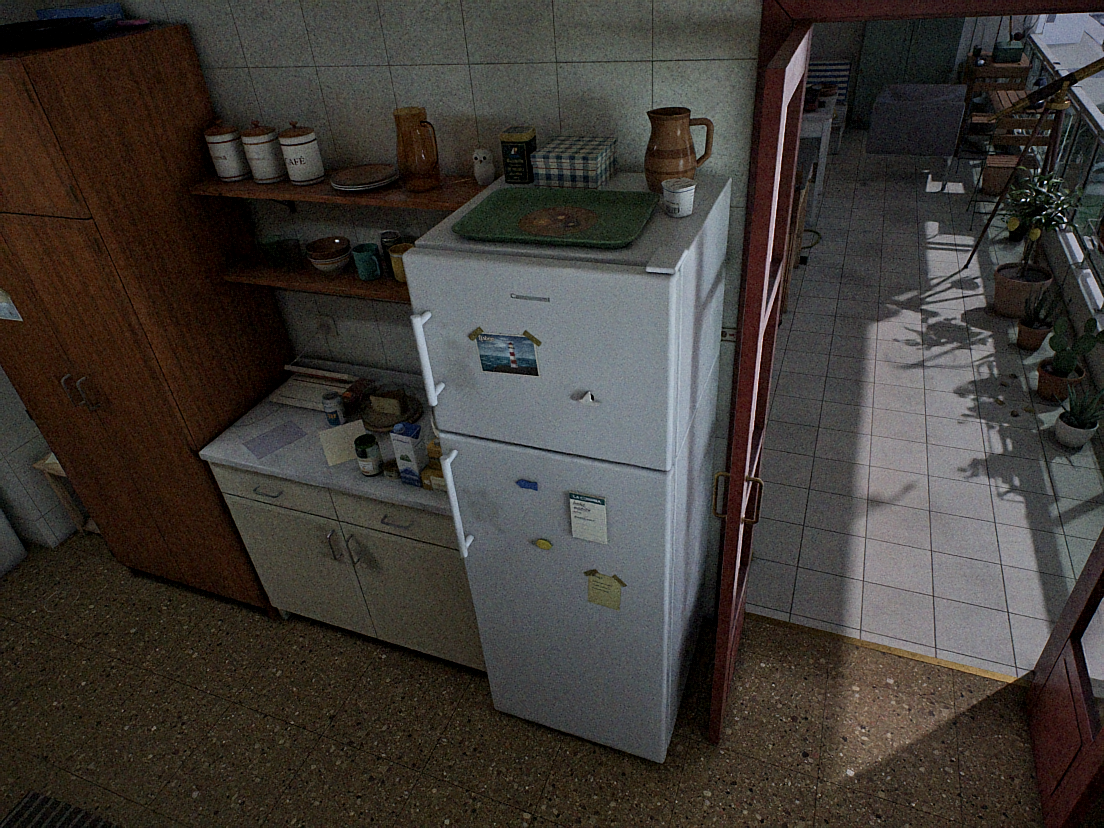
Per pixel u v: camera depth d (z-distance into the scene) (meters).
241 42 2.143
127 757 2.509
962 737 2.332
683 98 1.771
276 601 2.842
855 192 6.446
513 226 1.612
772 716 2.441
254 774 2.420
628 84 1.801
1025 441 3.495
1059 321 3.562
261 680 2.722
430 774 2.370
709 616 2.782
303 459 2.337
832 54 8.066
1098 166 4.534
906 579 2.869
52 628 3.017
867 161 6.436
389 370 2.683
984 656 2.563
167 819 2.320
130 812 2.349
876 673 2.542
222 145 2.177
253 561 2.732
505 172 1.865
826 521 3.163
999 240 5.381
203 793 2.381
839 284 5.006
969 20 7.457
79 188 1.938
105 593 3.156
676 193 1.546
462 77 1.950
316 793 2.349
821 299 4.848
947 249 5.327
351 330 2.640
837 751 2.326
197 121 2.246
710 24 1.661
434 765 2.394
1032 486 3.240
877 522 3.134
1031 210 4.113
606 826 2.193
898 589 2.832
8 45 1.862
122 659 2.856
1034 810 2.137
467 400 1.715
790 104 1.535
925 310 4.614
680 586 2.033
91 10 2.119
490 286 1.506
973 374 3.990
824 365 4.184
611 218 1.604
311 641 2.852
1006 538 3.003
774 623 2.745
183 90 2.184
